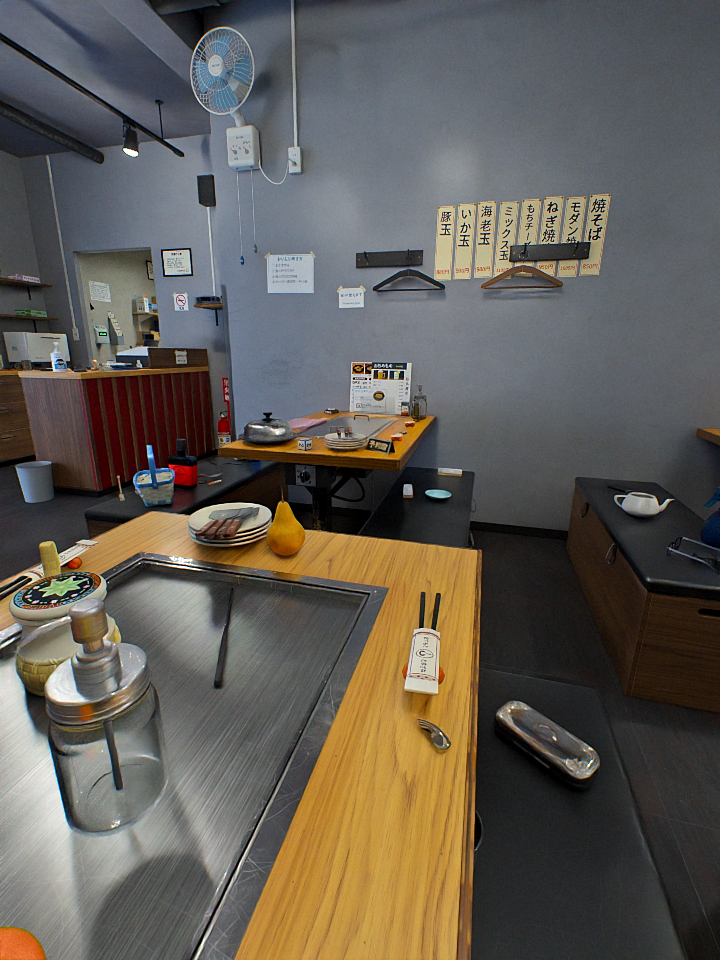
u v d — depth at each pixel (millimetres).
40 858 344
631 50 1995
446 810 369
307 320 2704
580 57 2048
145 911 312
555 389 2443
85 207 4340
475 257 2374
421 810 369
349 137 2383
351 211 2478
